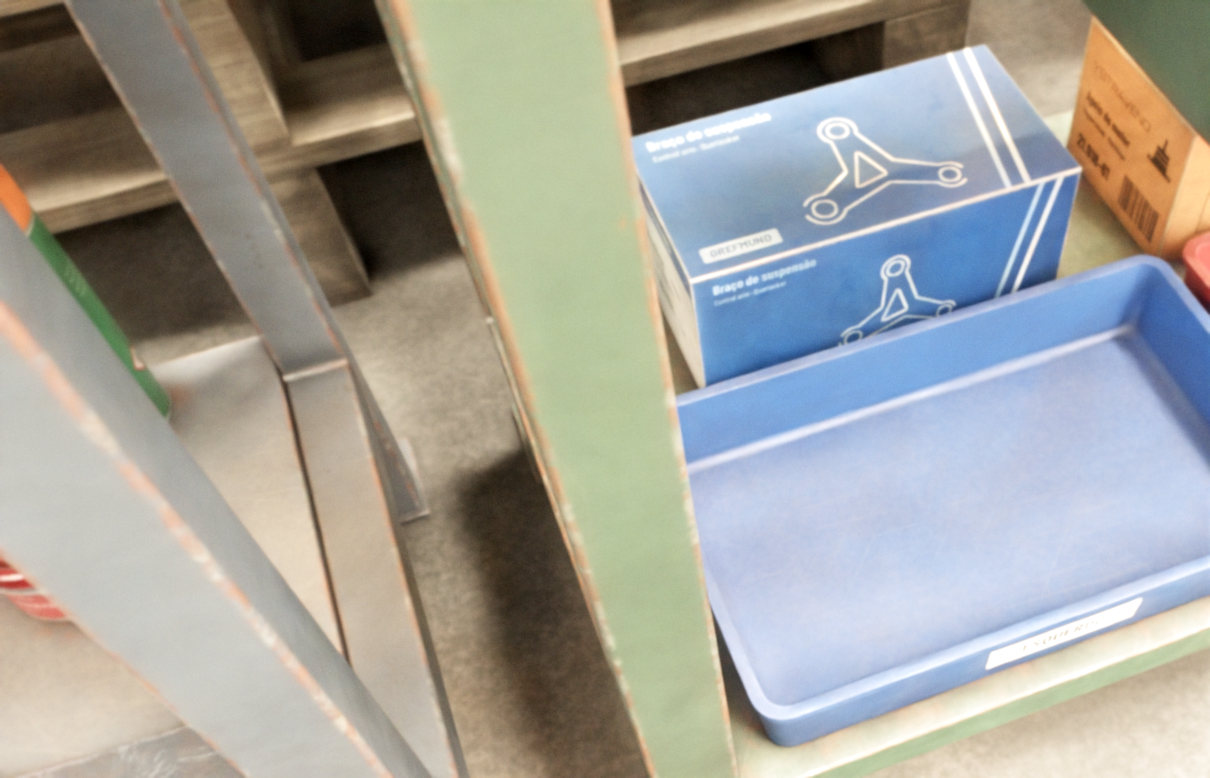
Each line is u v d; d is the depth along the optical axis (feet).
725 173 2.221
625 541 1.227
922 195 2.180
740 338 2.245
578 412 1.043
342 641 2.126
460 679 2.703
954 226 2.214
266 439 2.342
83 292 2.096
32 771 1.983
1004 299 2.254
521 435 3.041
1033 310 2.288
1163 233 2.472
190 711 1.187
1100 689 2.661
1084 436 2.297
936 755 2.586
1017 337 2.334
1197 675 2.675
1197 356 2.257
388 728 1.536
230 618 1.095
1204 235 2.333
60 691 2.060
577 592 2.817
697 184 2.207
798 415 2.275
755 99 3.750
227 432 2.352
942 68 2.371
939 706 2.016
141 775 1.974
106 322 2.164
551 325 0.949
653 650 1.431
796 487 2.246
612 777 2.573
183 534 0.988
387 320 3.285
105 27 1.782
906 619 2.093
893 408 2.339
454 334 3.253
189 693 1.163
